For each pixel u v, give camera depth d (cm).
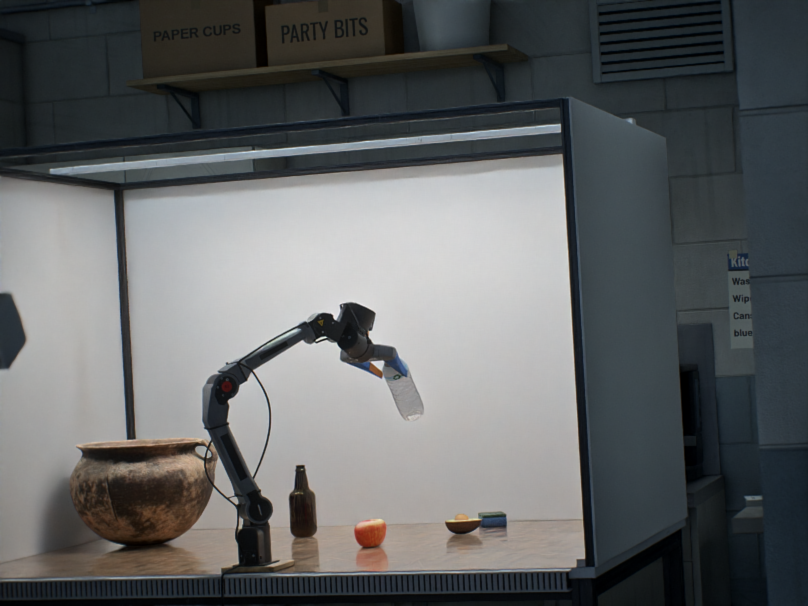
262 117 642.1
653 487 485.6
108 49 657.0
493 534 507.2
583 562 425.2
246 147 611.4
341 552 483.1
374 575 436.1
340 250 555.9
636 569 469.2
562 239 536.8
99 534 525.3
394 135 629.9
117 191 574.9
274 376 561.8
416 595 437.5
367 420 553.4
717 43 601.8
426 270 548.3
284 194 561.0
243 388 564.6
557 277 537.2
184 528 525.8
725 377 601.2
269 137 641.4
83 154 659.3
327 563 460.1
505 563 440.1
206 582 448.2
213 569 460.6
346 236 555.4
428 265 548.1
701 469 589.9
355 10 605.9
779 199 241.0
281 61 612.5
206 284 568.1
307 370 558.8
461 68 624.0
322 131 636.5
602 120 454.6
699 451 588.8
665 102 606.4
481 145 622.2
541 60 617.0
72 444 542.1
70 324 545.0
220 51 618.9
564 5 615.1
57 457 533.7
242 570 450.1
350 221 555.0
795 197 240.5
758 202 241.7
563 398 536.6
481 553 463.5
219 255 566.9
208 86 632.0
